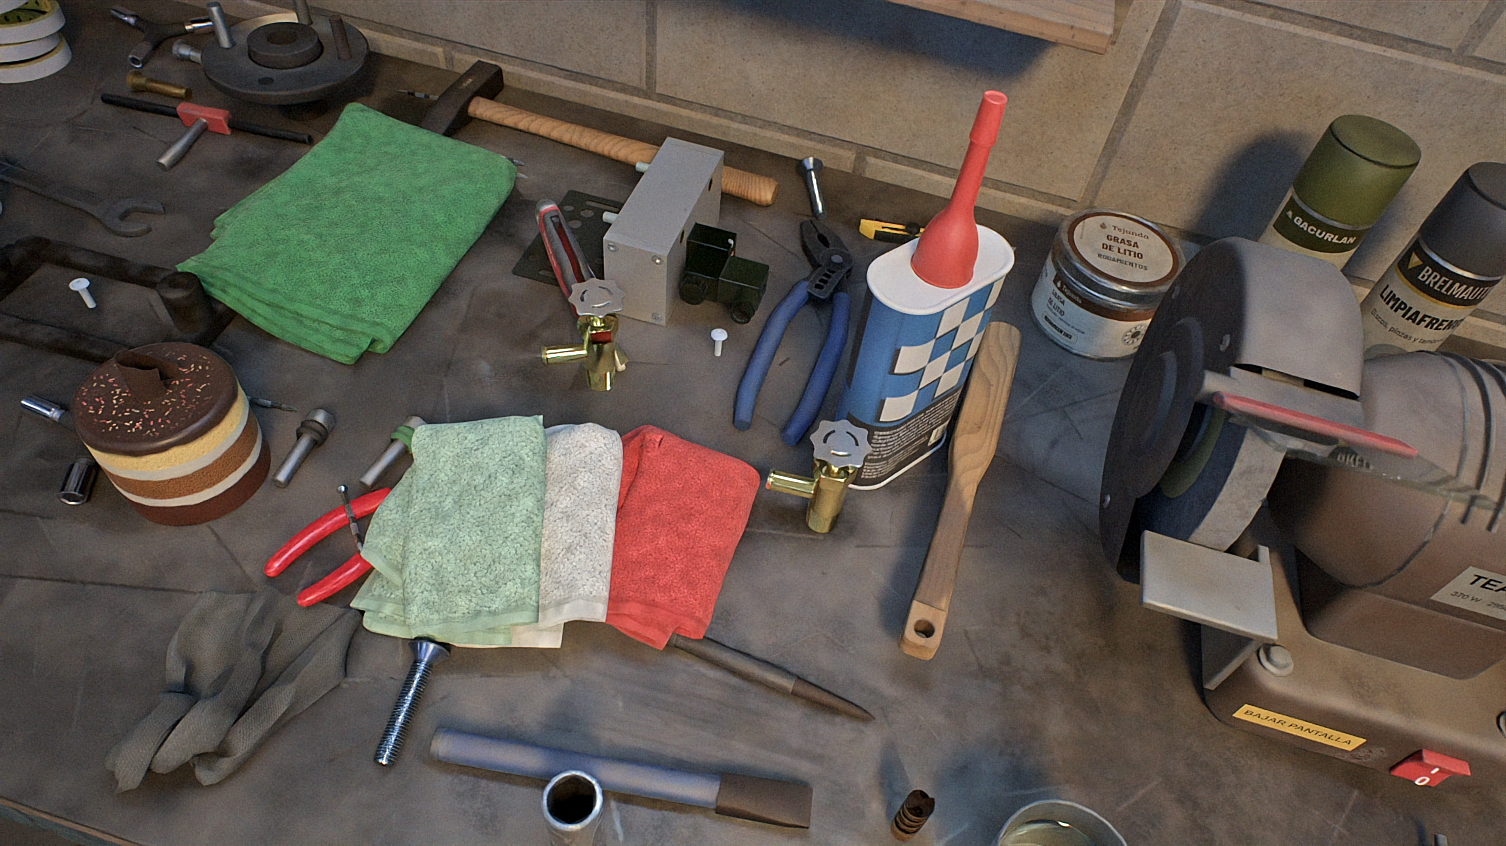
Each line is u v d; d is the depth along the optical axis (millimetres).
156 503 542
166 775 472
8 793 458
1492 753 507
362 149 760
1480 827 539
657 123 891
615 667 539
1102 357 749
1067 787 525
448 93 837
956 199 502
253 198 734
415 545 520
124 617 522
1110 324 722
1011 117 800
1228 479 429
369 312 663
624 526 560
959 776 522
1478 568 437
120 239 710
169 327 660
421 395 648
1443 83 690
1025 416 704
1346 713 514
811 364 711
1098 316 720
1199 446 475
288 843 459
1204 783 536
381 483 599
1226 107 746
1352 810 536
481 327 694
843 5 767
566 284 698
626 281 693
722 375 693
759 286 687
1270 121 744
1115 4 690
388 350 670
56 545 544
